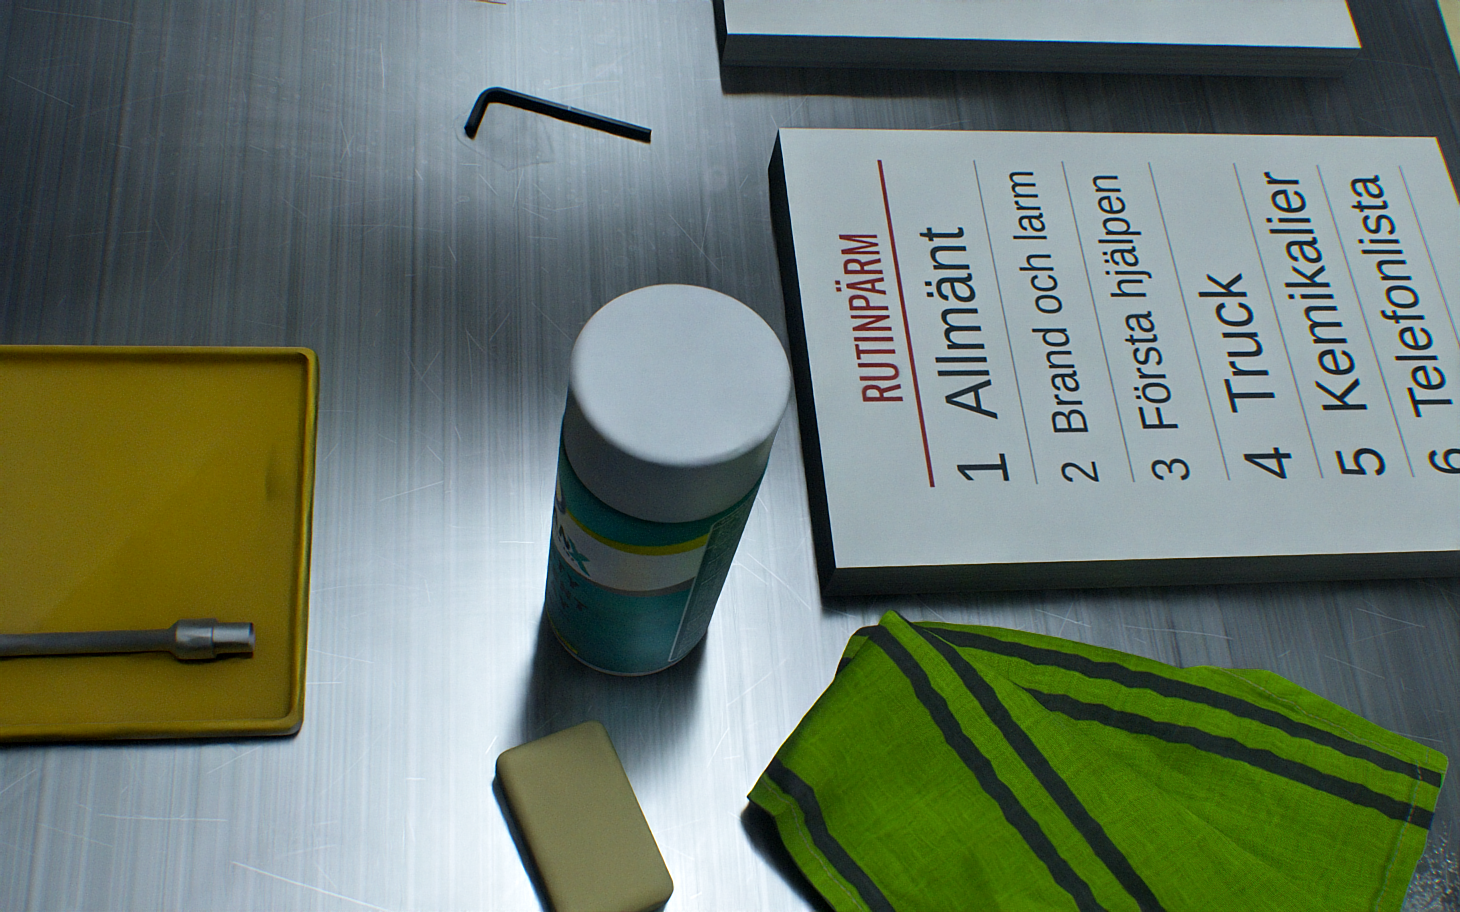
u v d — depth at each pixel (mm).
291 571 601
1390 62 798
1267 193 711
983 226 683
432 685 593
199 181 678
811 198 678
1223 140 722
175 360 631
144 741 570
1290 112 775
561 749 566
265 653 586
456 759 581
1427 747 631
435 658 597
